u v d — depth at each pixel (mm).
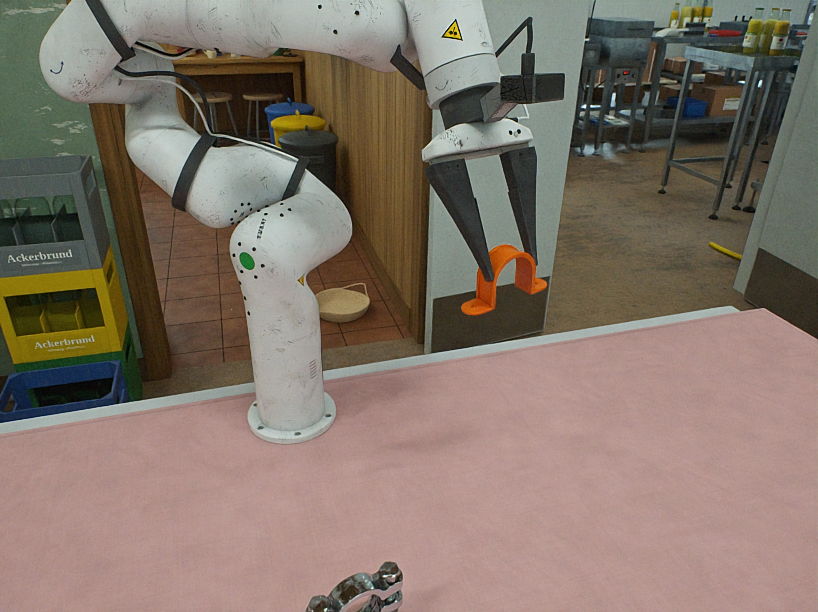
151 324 2195
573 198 4221
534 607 643
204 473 806
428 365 1033
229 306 2809
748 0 5644
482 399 953
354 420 904
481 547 709
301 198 799
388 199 2728
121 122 1888
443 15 596
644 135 5269
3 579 663
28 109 1798
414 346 2535
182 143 770
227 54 4763
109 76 726
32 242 1814
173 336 2575
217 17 683
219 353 2468
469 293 2378
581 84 5200
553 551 706
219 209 762
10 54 1725
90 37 678
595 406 942
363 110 2993
